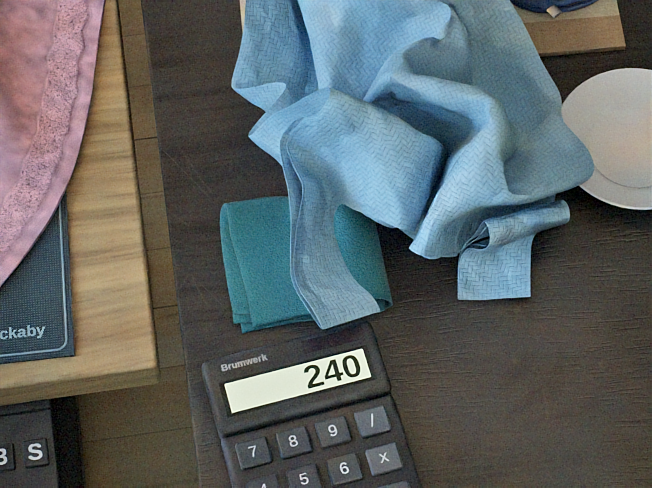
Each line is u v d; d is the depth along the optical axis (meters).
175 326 1.928
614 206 1.138
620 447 1.063
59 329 1.093
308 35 1.161
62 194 1.132
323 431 1.050
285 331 1.096
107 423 1.876
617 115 1.163
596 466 1.057
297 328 1.097
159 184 2.008
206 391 1.078
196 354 1.089
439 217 1.055
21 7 1.197
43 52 1.181
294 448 1.045
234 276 1.108
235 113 1.168
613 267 1.118
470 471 1.055
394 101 1.087
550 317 1.102
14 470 1.091
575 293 1.109
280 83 1.123
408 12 1.113
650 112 1.164
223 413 1.052
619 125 1.159
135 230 1.128
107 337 1.094
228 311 1.102
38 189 1.130
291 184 1.070
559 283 1.112
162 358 1.910
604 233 1.129
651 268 1.118
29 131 1.143
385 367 1.070
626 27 1.200
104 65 1.184
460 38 1.115
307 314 1.096
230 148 1.155
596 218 1.134
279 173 1.147
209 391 1.059
